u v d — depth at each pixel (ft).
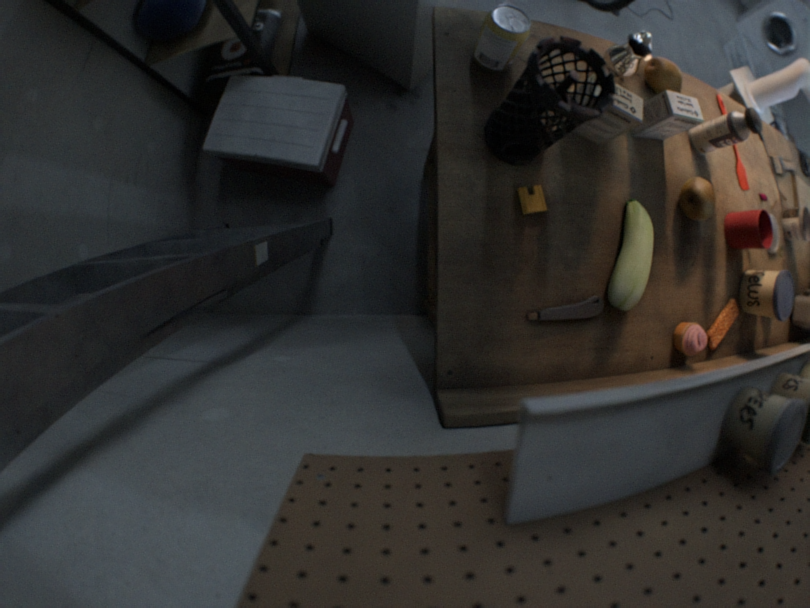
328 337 3.071
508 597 0.431
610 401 0.588
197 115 3.892
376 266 4.444
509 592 0.444
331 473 0.873
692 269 1.597
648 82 1.395
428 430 1.312
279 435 1.209
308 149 3.208
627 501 0.646
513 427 1.306
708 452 0.673
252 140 3.161
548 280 1.557
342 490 0.795
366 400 1.624
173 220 3.733
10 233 1.183
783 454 0.434
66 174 1.751
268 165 3.559
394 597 0.449
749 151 1.541
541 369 1.601
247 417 1.336
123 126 2.413
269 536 0.582
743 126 1.053
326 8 3.117
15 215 1.212
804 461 0.441
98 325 0.789
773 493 0.417
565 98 0.958
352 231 4.384
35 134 1.227
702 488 0.589
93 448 0.799
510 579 0.478
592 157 1.505
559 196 1.519
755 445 0.508
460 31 1.407
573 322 1.585
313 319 4.084
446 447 1.171
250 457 1.021
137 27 2.009
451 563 0.539
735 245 1.529
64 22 0.963
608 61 1.302
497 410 1.314
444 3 2.665
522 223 1.524
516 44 1.143
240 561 0.547
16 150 1.059
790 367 0.678
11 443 0.373
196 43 2.380
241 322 3.755
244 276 1.962
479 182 1.497
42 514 0.368
